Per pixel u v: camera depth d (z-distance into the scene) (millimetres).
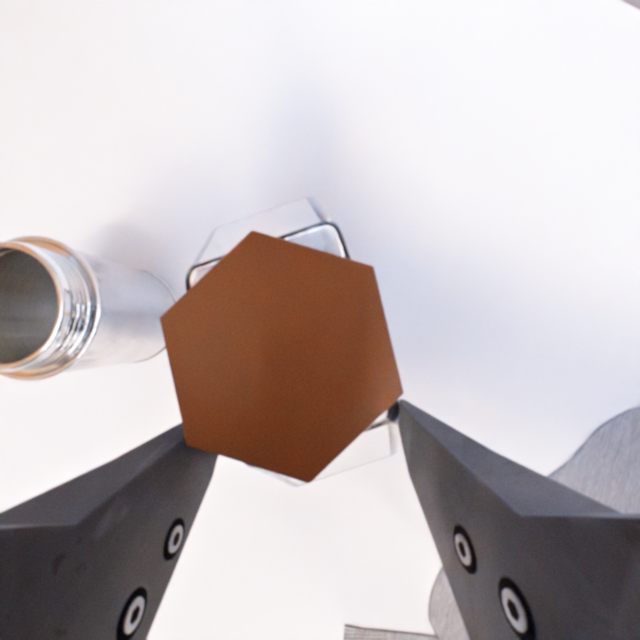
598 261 202
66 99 211
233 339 80
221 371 80
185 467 84
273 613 199
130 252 207
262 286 80
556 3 207
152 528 71
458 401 201
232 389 80
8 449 205
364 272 80
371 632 196
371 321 80
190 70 210
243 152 208
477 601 66
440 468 79
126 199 208
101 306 134
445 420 201
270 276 80
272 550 200
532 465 199
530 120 206
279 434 79
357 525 200
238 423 79
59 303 122
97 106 211
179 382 80
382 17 209
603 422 199
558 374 201
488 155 205
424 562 199
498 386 201
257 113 209
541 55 207
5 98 212
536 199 204
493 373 201
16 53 213
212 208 207
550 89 206
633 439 196
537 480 63
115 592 61
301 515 201
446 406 201
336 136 207
